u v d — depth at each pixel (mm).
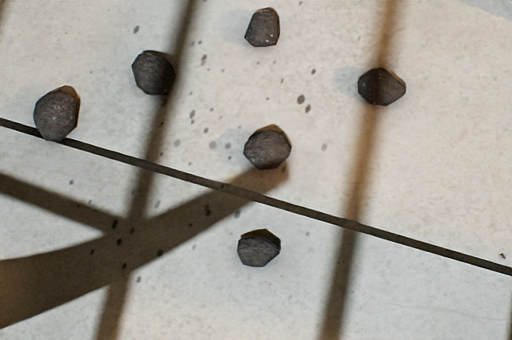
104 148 663
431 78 674
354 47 682
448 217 643
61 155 661
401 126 663
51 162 660
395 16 689
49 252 641
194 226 644
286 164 656
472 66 676
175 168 657
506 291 627
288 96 671
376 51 681
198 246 640
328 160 657
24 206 651
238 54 682
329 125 664
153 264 637
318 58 680
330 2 693
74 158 660
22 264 638
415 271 633
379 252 637
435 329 621
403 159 656
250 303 628
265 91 673
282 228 643
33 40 688
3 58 684
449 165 654
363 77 665
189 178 655
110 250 640
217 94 673
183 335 622
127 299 630
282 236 641
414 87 672
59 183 655
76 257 639
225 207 648
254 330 623
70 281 634
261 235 642
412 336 620
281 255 637
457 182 650
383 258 636
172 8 694
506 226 641
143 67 666
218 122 666
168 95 673
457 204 646
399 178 652
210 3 694
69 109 659
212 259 637
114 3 696
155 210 648
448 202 646
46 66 682
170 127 666
